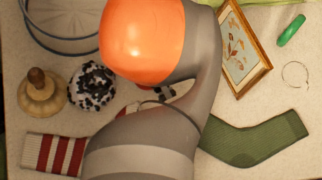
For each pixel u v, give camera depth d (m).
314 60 1.448
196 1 1.441
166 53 1.004
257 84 1.412
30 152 1.290
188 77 1.055
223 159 1.349
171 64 1.015
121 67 1.002
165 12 1.010
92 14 1.395
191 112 0.974
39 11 1.379
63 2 1.390
